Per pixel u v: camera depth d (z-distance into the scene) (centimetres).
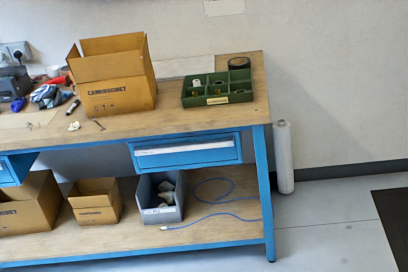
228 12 250.2
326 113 288.1
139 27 253.9
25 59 257.1
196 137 214.2
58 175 310.2
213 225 261.0
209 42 259.9
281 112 286.9
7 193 288.1
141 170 224.3
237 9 249.4
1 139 211.7
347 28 257.3
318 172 313.8
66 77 235.1
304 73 272.2
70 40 257.1
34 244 263.8
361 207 292.1
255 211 266.6
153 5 247.3
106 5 246.6
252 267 262.4
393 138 300.1
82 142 210.4
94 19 250.8
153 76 226.9
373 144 302.4
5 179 225.3
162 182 283.8
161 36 257.2
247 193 280.1
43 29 253.2
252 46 261.9
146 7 247.8
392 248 262.3
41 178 283.1
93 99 213.4
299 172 313.4
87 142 214.4
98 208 263.4
